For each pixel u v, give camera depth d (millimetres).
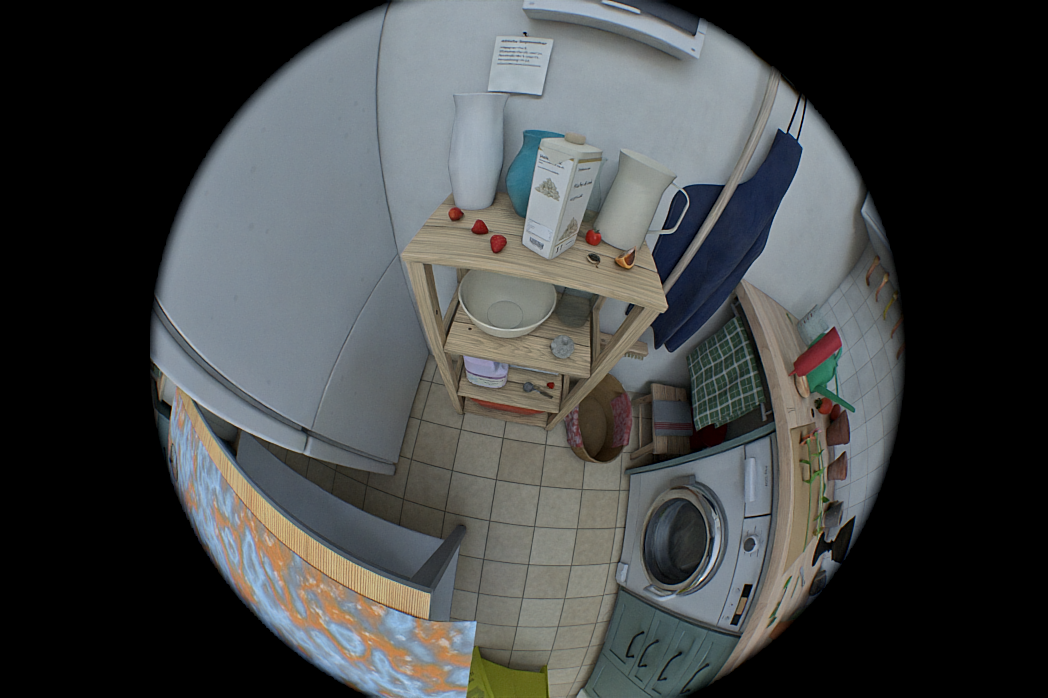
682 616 321
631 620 499
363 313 583
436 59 192
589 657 495
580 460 1119
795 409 338
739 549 318
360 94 197
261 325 233
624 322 482
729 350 603
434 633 174
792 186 229
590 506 1008
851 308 269
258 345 231
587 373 642
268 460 609
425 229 396
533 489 1025
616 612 607
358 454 631
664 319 718
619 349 518
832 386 380
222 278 121
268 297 239
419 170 456
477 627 604
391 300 733
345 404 546
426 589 231
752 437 435
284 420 314
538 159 262
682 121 262
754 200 301
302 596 117
